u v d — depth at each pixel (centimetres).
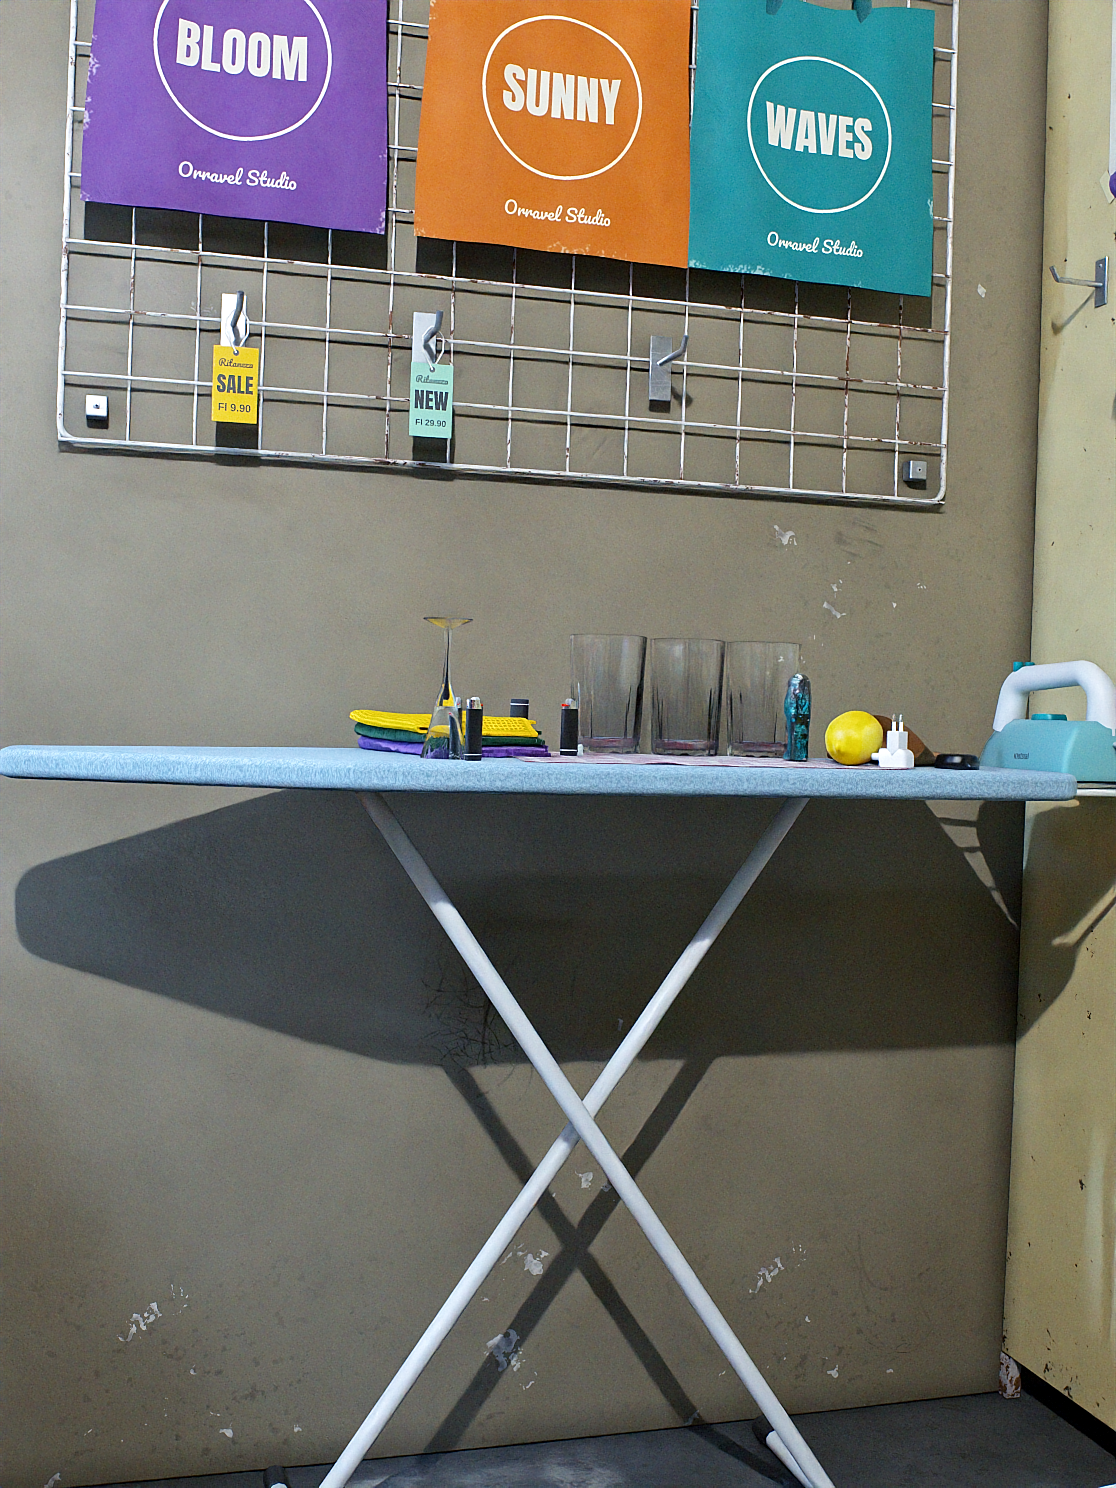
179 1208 185.9
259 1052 188.0
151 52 173.2
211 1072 186.5
